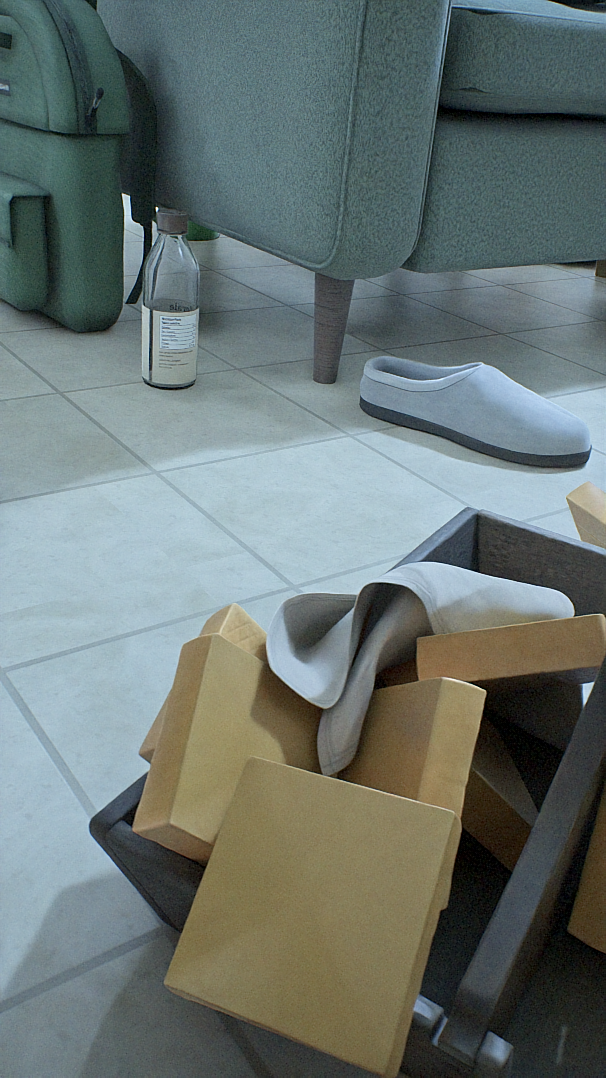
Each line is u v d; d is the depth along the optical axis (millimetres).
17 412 997
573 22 1040
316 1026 331
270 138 1042
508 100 1059
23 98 1148
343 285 1096
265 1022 334
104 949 441
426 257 1102
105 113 1129
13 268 1179
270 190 1063
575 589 689
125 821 422
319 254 1035
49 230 1193
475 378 1002
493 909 457
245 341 1283
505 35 993
